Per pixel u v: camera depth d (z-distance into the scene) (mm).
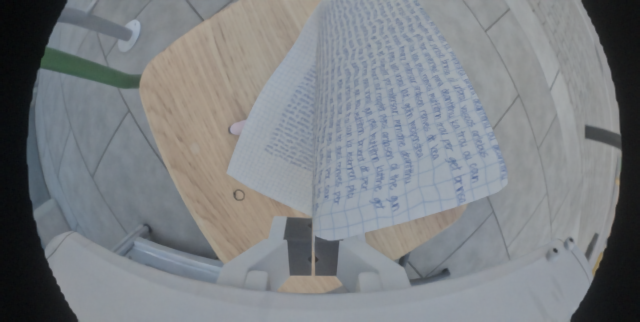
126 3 572
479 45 728
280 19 248
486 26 718
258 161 254
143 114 664
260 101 232
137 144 676
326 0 197
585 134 876
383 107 94
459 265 861
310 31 227
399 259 750
